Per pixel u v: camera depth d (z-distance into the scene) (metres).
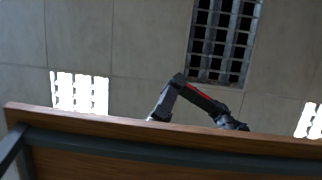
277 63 2.379
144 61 2.446
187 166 0.709
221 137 0.723
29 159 0.771
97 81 2.664
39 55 2.471
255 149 0.736
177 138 0.731
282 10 2.162
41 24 2.331
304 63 2.360
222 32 2.336
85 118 0.724
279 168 0.700
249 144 0.729
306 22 2.189
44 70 2.541
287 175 0.777
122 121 0.732
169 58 2.421
